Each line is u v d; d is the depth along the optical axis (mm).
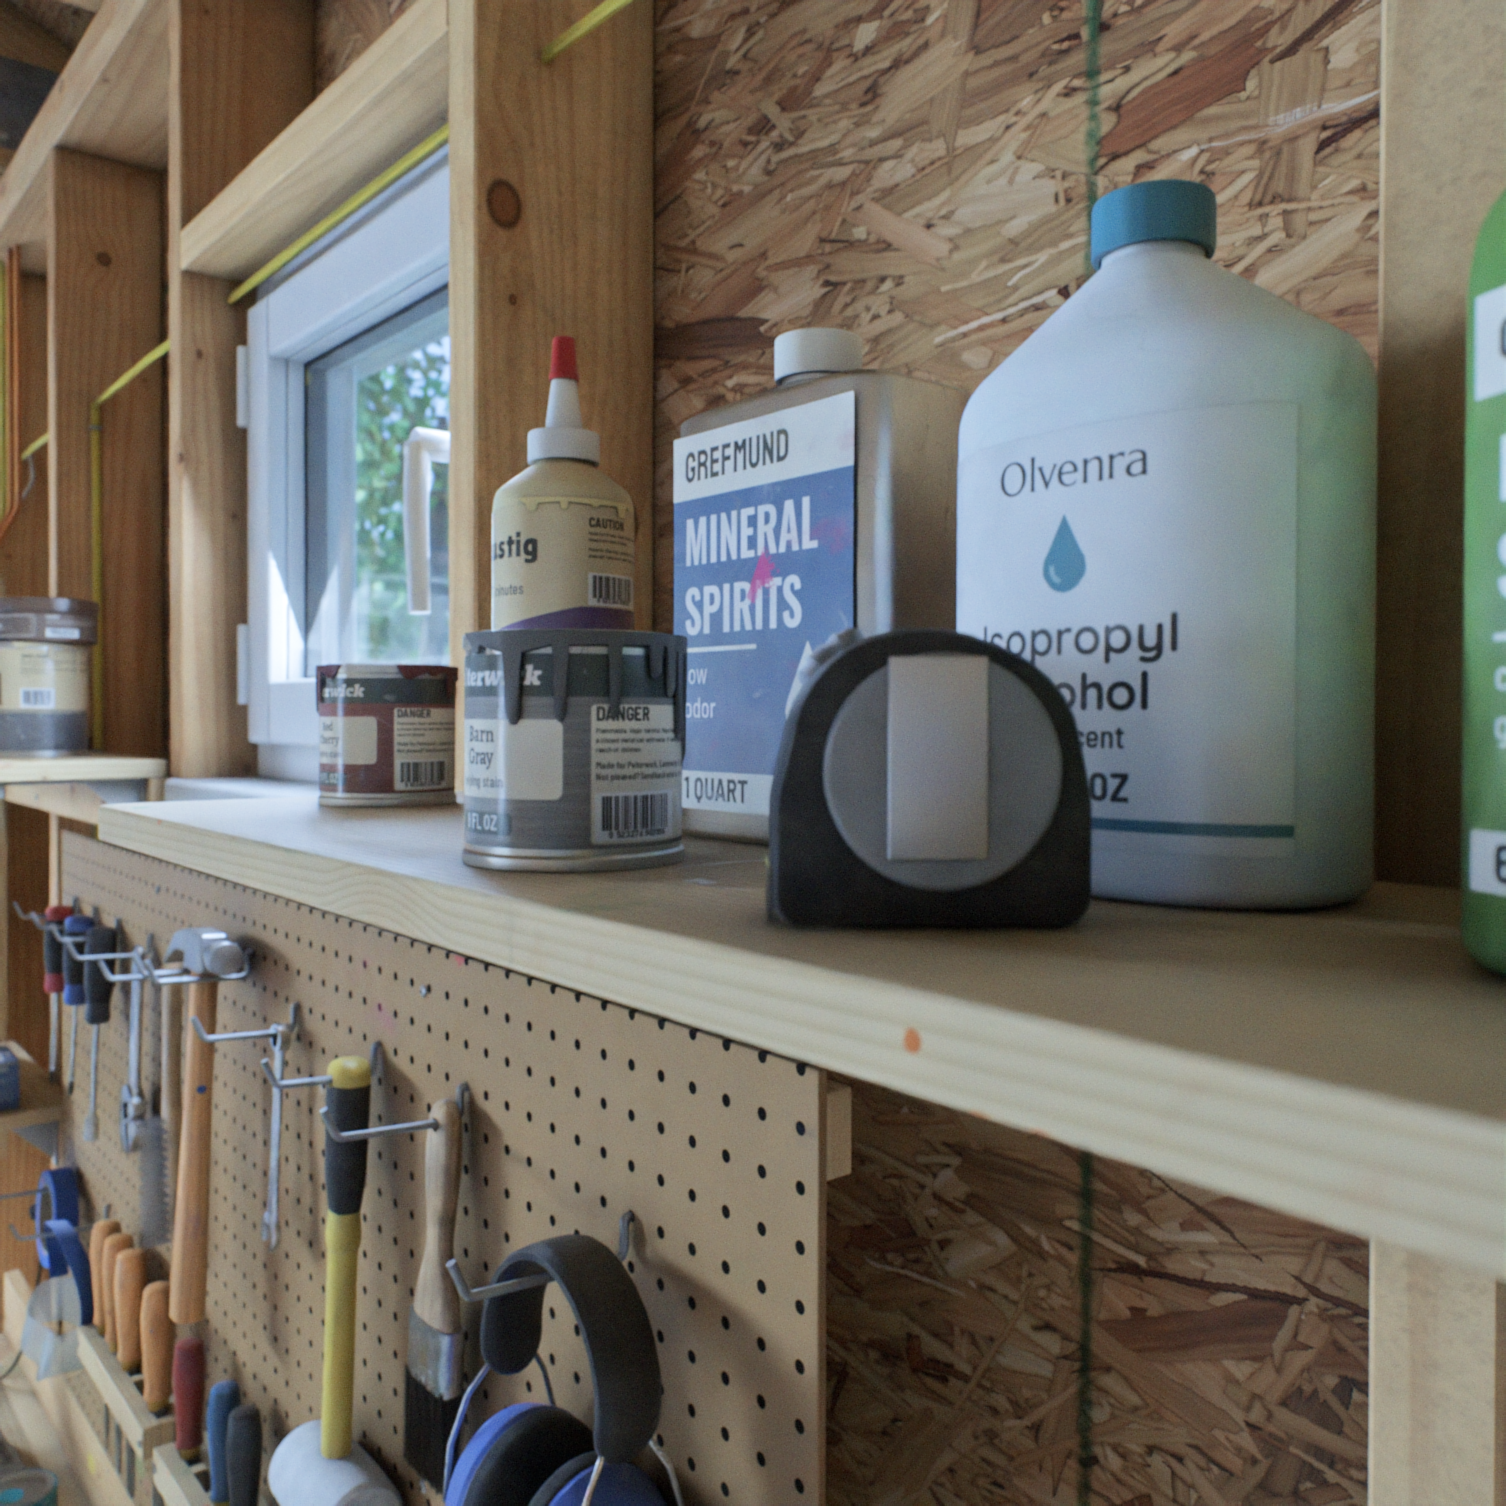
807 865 284
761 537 466
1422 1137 158
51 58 2038
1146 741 322
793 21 790
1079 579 335
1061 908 285
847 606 431
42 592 2287
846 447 431
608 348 879
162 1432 1171
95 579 1782
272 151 1094
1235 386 311
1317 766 311
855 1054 236
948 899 285
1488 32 355
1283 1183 172
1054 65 639
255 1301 1072
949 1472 698
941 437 447
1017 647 352
